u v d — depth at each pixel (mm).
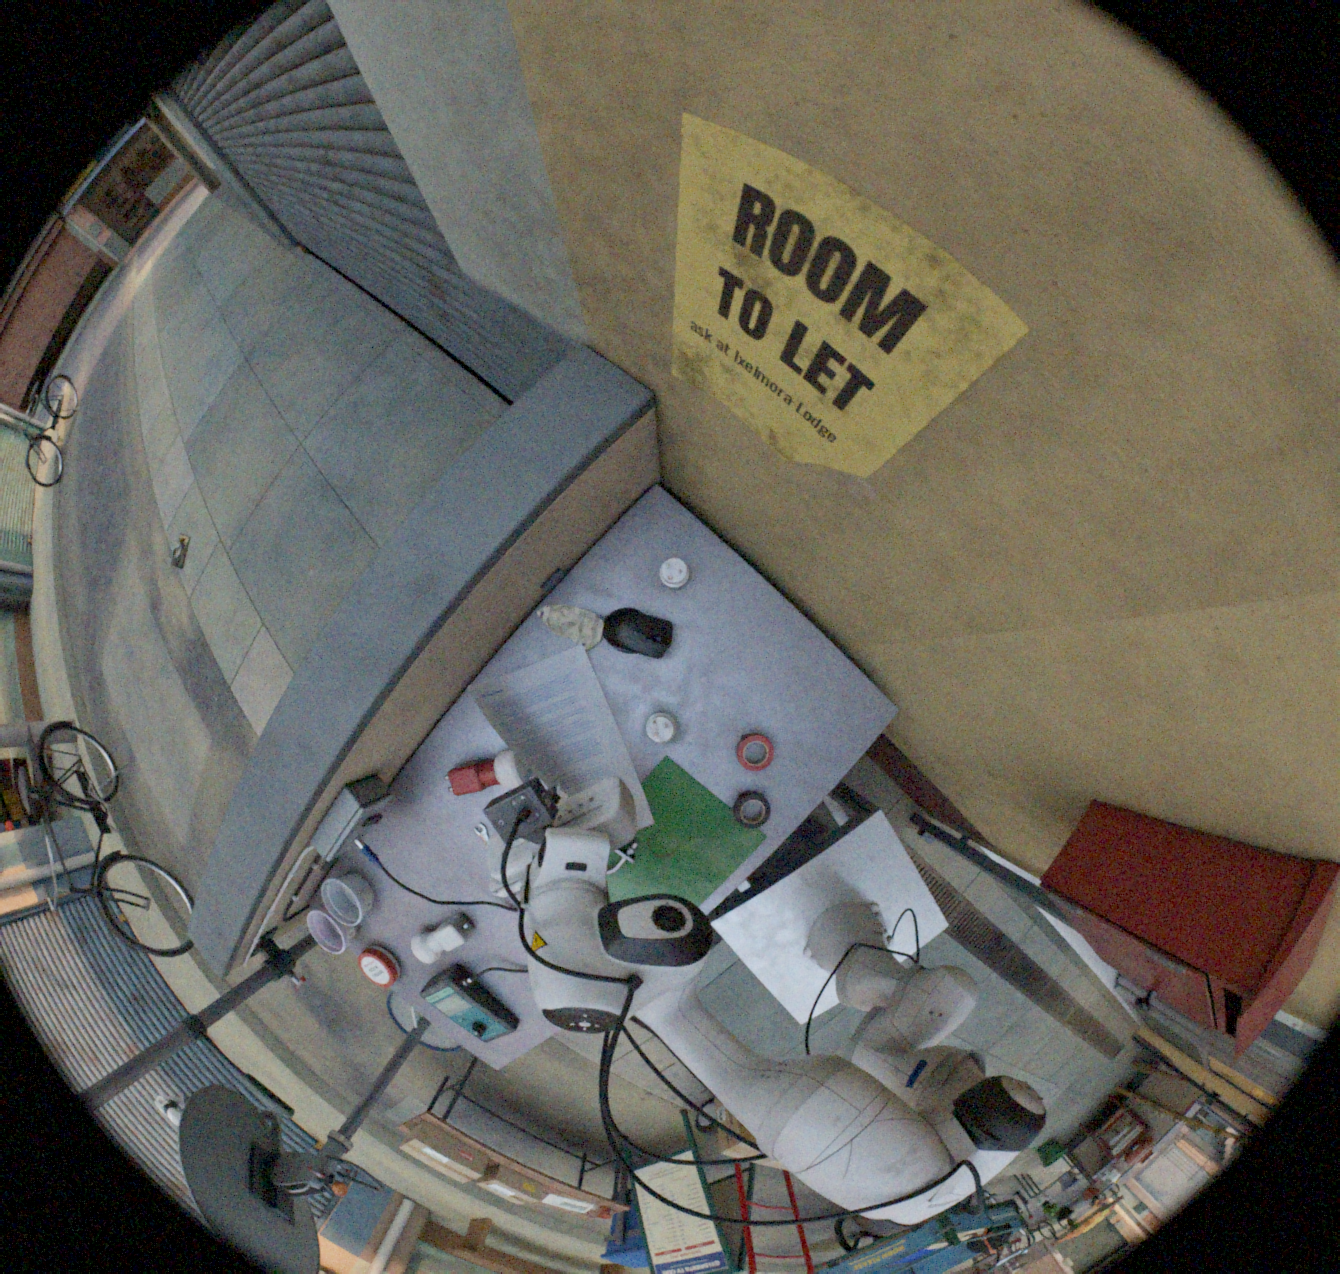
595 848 417
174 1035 194
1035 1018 1406
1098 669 256
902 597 447
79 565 1440
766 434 391
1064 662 289
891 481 313
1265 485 70
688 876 681
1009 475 214
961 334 165
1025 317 130
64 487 1468
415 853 676
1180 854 223
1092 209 64
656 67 105
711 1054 337
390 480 1498
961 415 210
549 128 177
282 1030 1328
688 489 688
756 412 371
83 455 1489
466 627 545
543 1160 1325
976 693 468
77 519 1458
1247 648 117
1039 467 190
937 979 488
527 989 665
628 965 339
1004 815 721
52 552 1309
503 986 664
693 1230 730
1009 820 717
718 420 435
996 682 410
